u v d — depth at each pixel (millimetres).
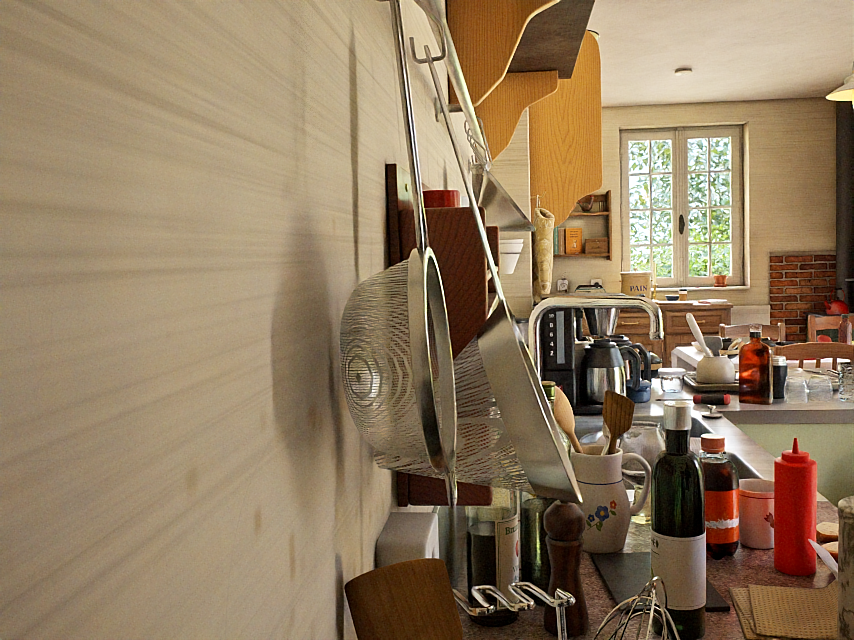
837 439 2318
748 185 6544
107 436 201
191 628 248
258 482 315
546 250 2517
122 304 210
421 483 656
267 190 335
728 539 1215
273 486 334
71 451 184
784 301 6544
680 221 6720
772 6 3925
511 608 474
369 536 541
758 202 6531
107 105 204
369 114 576
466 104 1004
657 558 986
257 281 320
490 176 1155
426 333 357
